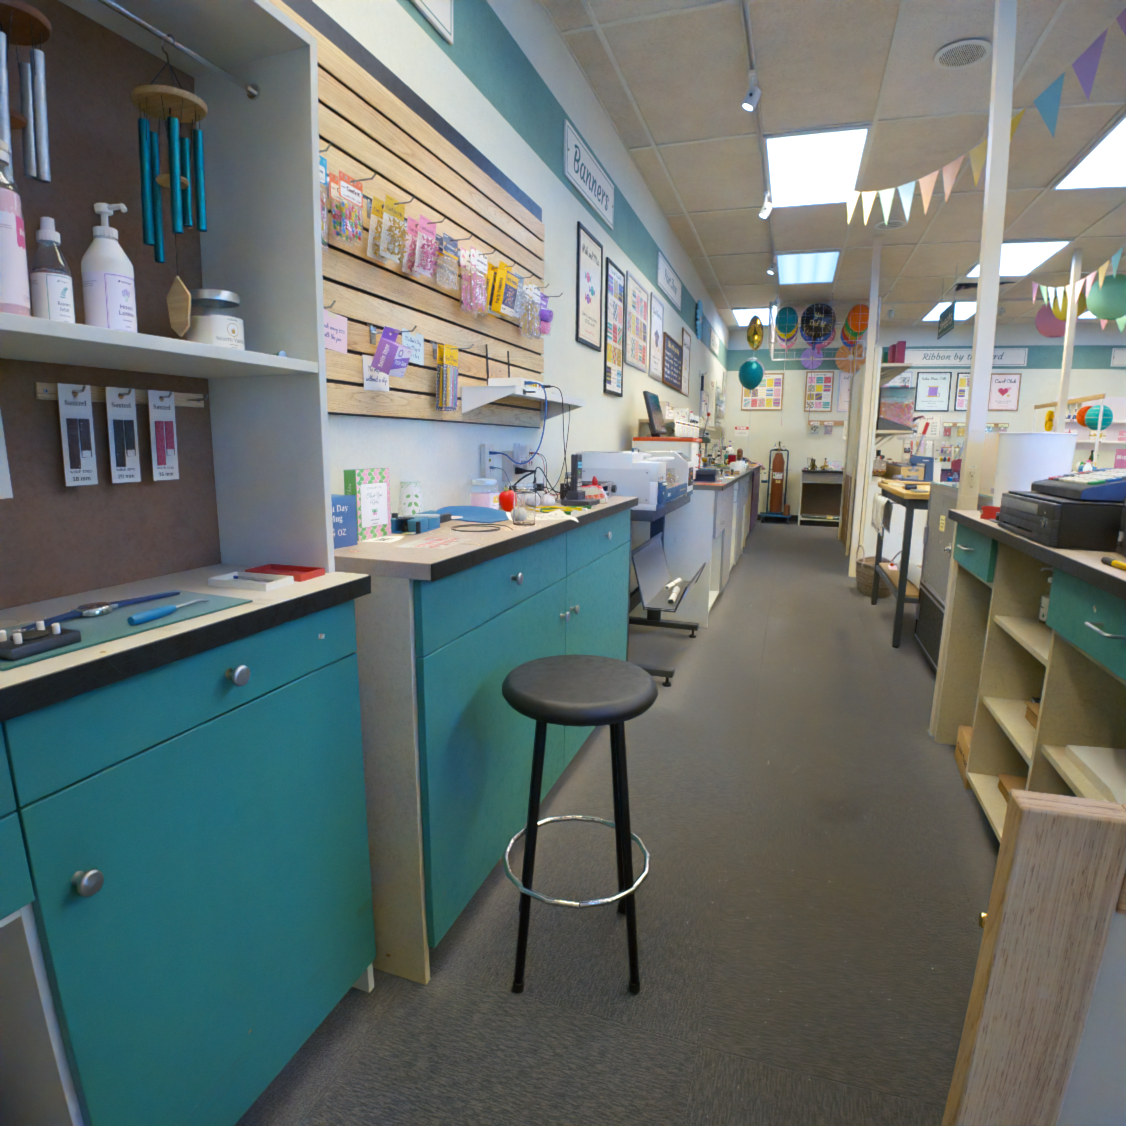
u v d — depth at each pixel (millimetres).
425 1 1738
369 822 1326
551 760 1981
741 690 3070
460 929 1522
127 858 771
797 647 3737
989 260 2237
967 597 2392
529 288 2376
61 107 896
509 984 1361
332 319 1489
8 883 638
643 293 4444
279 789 1020
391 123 1634
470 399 2091
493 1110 1083
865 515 5671
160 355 869
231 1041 943
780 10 2511
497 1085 1130
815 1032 1238
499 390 2053
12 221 673
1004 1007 443
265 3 919
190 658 846
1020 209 4531
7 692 607
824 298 7625
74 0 871
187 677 843
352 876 1219
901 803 2078
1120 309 5479
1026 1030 440
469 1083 1133
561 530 1828
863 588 5091
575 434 3293
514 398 2498
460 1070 1158
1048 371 8652
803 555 6941
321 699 1105
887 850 1829
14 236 677
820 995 1329
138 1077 790
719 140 3692
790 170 4029
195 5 902
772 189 4349
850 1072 1150
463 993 1335
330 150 1432
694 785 2200
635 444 4121
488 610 1482
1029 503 1576
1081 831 409
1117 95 2947
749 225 5153
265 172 1081
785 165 3958
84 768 715
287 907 1051
